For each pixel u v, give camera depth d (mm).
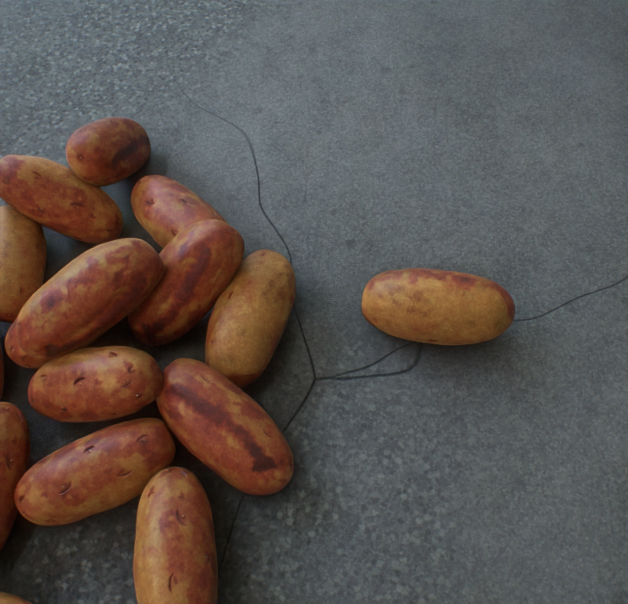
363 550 496
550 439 536
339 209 663
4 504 479
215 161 701
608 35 797
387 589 481
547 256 628
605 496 511
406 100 741
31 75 786
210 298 550
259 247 642
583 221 649
